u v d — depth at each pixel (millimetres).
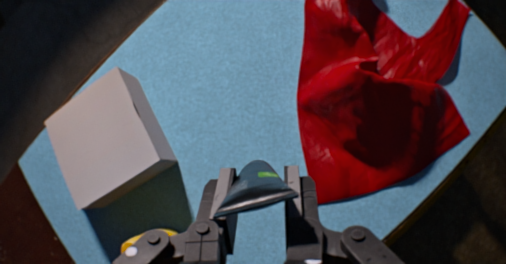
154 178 532
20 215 565
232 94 531
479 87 480
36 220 558
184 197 522
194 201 520
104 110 479
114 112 476
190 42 551
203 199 154
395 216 479
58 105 1473
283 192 124
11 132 1504
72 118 485
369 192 489
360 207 488
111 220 534
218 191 152
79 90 570
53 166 561
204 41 548
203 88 538
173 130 537
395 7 514
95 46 1480
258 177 143
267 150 514
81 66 1478
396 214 479
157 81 550
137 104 489
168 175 529
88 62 1475
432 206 1787
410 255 1770
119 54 566
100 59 1467
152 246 124
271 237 499
